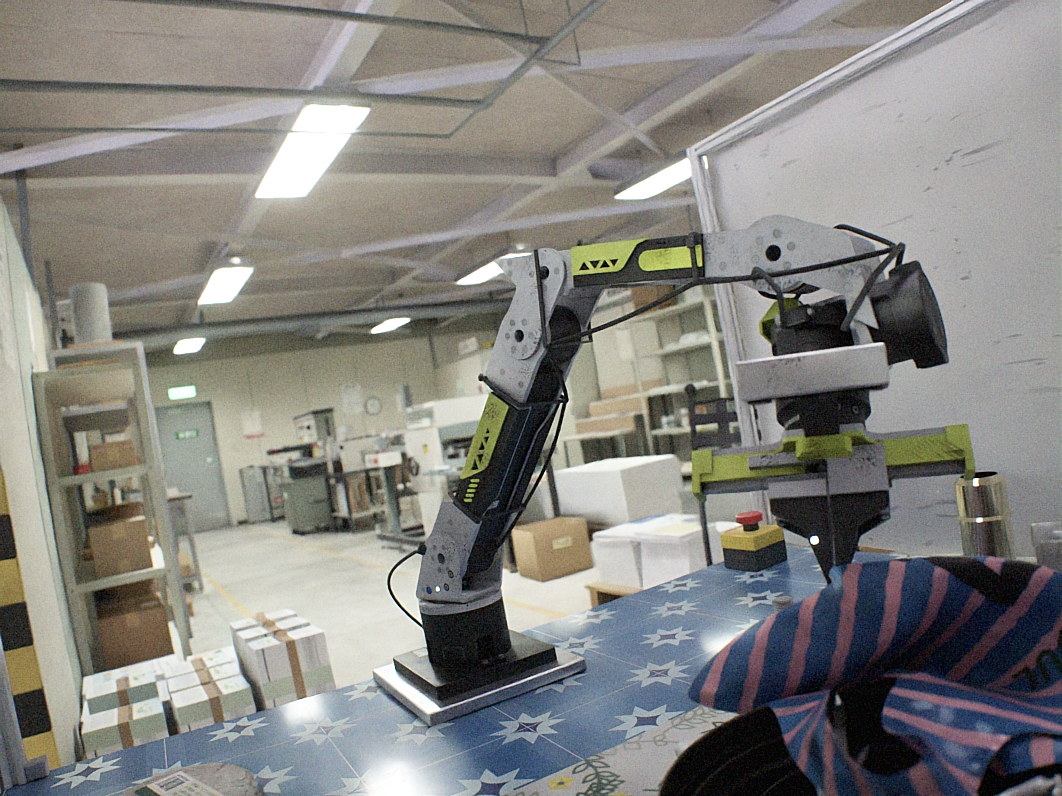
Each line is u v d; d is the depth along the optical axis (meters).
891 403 0.949
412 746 0.634
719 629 0.811
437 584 0.770
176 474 10.790
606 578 3.446
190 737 0.719
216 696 1.934
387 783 0.567
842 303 0.499
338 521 9.371
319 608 4.397
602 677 0.732
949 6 0.760
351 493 7.817
